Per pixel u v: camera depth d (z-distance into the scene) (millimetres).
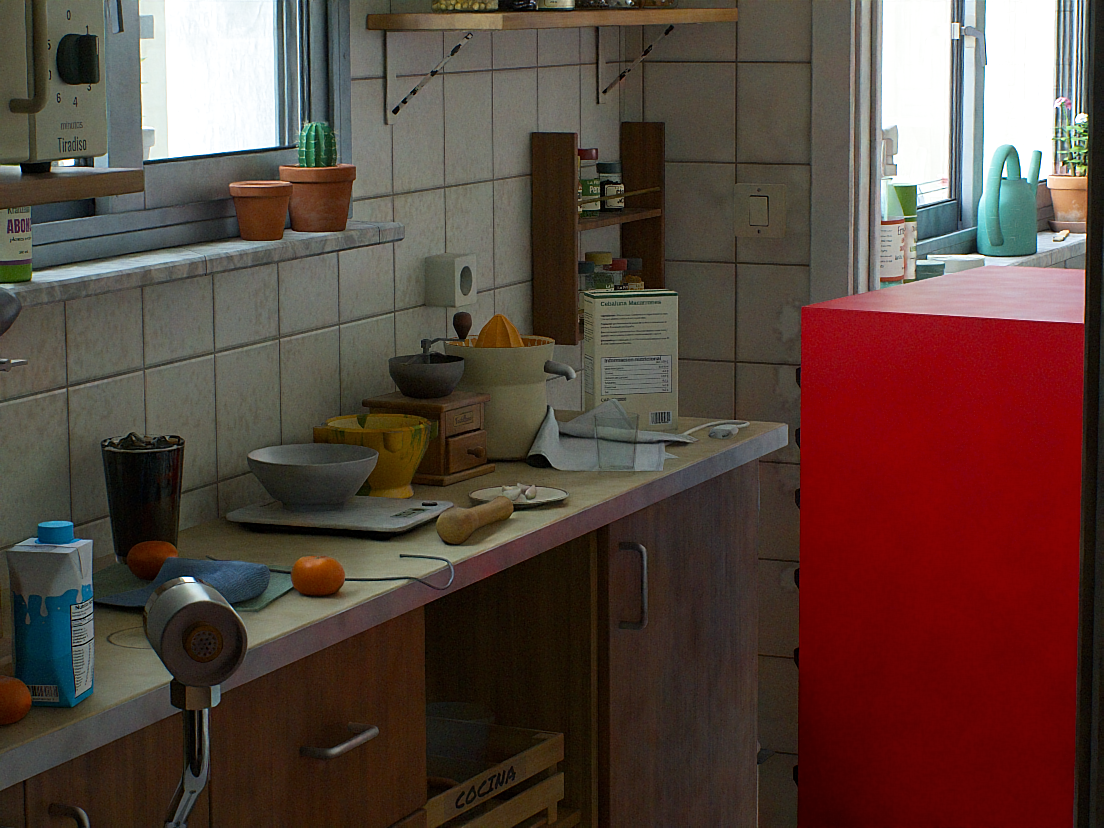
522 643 3553
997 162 5072
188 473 3228
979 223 5138
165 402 3175
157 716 2491
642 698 3634
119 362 3085
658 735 3692
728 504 3884
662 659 3691
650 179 4309
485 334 3663
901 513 3455
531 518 3269
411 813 3061
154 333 3146
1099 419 1233
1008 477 3377
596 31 4219
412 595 2934
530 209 4039
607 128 4277
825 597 3523
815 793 3566
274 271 3382
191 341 3219
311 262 3464
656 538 3648
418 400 3510
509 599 3552
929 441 3424
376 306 3626
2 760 2279
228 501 3313
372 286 3613
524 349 3622
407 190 3687
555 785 3478
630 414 3890
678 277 4336
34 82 2270
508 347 3616
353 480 3204
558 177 4012
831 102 4185
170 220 3141
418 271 3728
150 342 3140
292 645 2706
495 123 3918
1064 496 3344
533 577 3535
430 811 3200
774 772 4381
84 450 3032
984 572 3409
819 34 4178
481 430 3556
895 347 3431
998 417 3374
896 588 3472
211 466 3274
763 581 4346
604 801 3557
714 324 4322
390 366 3524
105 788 2491
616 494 3426
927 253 4925
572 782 3551
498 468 3610
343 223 3346
